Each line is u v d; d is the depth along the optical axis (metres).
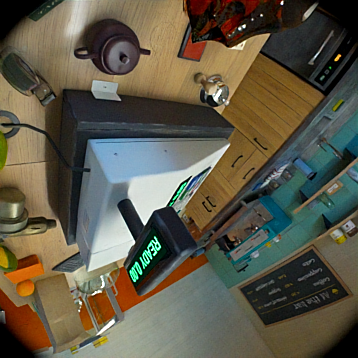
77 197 0.404
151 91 0.432
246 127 1.714
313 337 2.009
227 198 1.984
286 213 2.130
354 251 1.664
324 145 1.754
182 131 0.428
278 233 1.807
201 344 2.251
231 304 2.792
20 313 1.709
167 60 0.393
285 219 2.013
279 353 2.378
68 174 0.369
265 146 1.613
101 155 0.295
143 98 0.425
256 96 1.598
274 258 2.306
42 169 0.425
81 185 0.382
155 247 0.239
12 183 0.404
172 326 2.279
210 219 2.201
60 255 0.771
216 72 0.489
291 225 2.104
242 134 1.754
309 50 1.272
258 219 2.115
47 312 0.767
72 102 0.306
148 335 2.107
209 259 3.147
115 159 0.302
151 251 0.248
